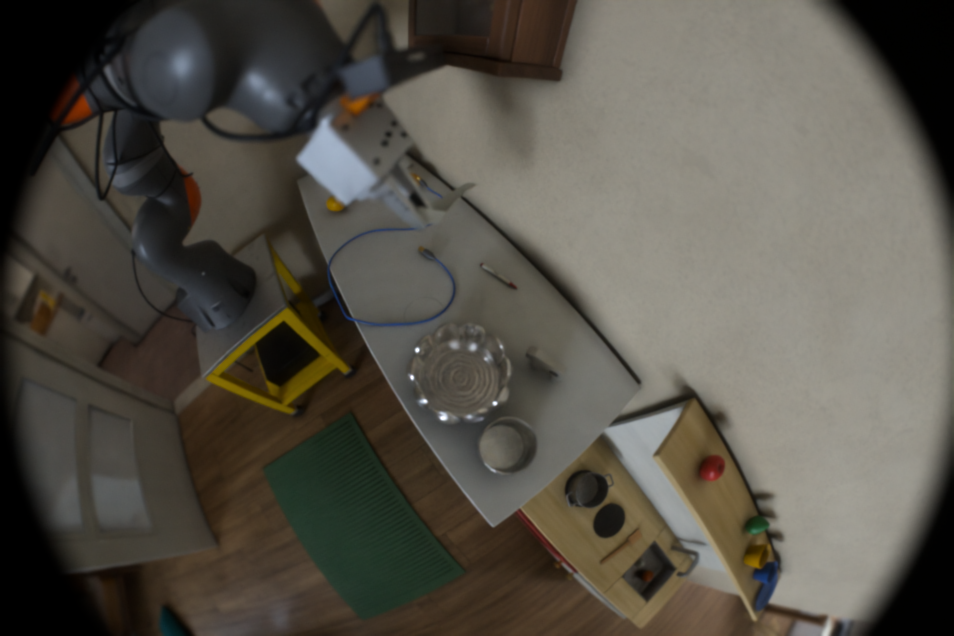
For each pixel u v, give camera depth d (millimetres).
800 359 162
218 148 382
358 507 903
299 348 868
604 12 122
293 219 830
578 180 355
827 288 105
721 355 286
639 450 526
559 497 577
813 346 140
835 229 74
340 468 967
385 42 87
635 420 497
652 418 444
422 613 703
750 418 261
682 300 313
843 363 97
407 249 544
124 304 661
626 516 555
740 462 294
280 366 826
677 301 322
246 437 932
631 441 540
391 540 858
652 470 511
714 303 267
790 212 119
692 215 237
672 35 96
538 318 502
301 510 839
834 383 112
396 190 213
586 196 362
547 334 489
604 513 557
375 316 468
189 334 1086
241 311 556
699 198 216
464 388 423
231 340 521
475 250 560
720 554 219
